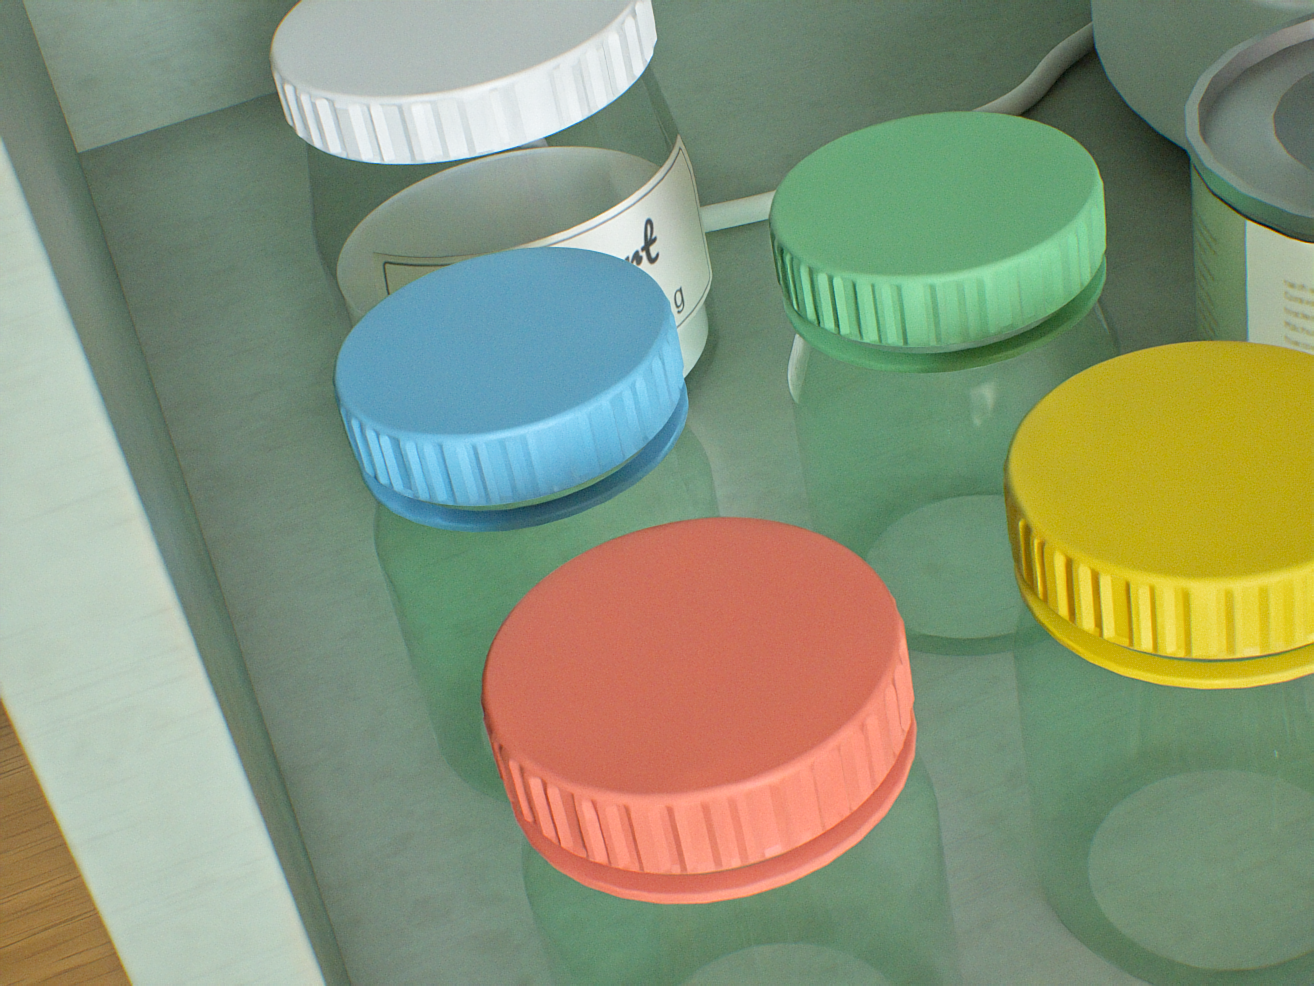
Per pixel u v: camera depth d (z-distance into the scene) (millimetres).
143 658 208
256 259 552
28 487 195
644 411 343
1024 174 367
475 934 360
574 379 340
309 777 397
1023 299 352
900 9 605
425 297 367
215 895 225
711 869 271
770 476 446
